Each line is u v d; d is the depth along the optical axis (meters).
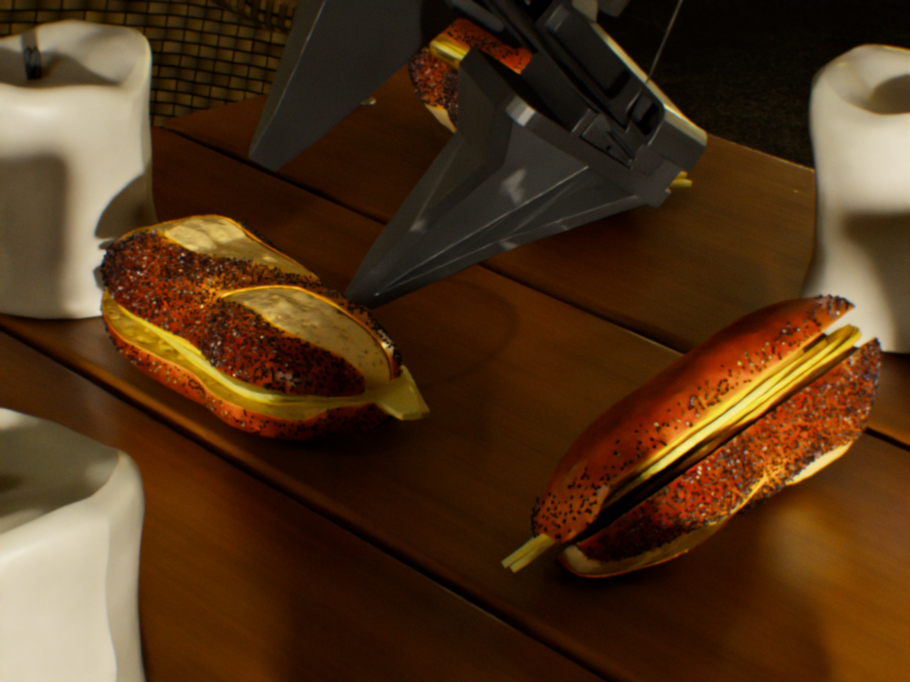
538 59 0.665
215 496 0.691
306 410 0.697
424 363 0.766
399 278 0.698
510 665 0.608
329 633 0.623
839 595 0.634
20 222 0.790
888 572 0.644
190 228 0.745
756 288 0.812
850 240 0.757
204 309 0.714
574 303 0.810
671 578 0.643
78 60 0.811
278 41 1.509
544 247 0.848
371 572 0.650
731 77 3.429
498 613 0.636
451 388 0.749
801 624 0.621
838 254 0.763
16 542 0.512
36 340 0.792
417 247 0.694
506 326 0.790
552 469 0.700
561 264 0.834
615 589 0.639
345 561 0.656
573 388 0.748
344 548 0.662
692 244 0.847
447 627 0.624
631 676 0.603
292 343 0.691
